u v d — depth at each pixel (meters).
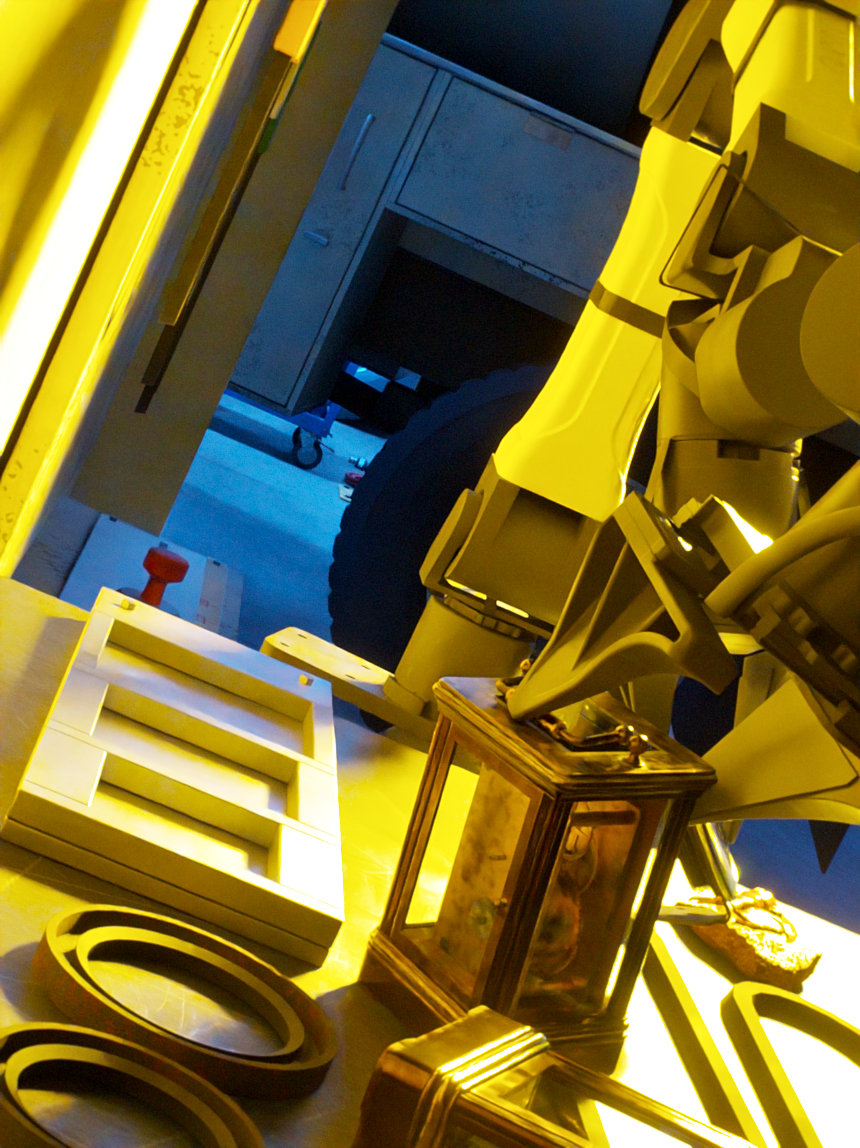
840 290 0.658
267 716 1.106
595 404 1.183
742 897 1.097
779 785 0.763
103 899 0.804
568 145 4.879
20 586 1.173
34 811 0.815
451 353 5.728
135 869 0.821
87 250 1.251
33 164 0.776
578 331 1.207
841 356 0.651
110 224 1.352
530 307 5.447
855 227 0.917
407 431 4.988
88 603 1.804
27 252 0.897
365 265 5.072
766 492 0.901
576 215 4.895
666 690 0.898
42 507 1.581
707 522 0.750
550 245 4.908
